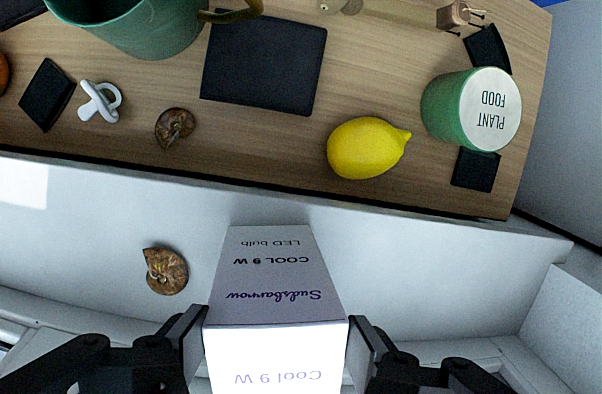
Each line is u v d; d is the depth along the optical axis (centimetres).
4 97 26.1
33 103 26.5
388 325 26.9
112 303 23.1
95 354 7.0
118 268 22.3
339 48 29.7
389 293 25.9
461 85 24.8
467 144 26.9
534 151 51.2
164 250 21.5
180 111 29.0
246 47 27.2
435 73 31.5
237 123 30.7
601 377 18.7
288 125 31.4
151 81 28.4
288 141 31.9
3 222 19.9
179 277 22.1
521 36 31.1
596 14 35.2
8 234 20.3
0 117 26.6
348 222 23.4
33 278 21.6
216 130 30.7
